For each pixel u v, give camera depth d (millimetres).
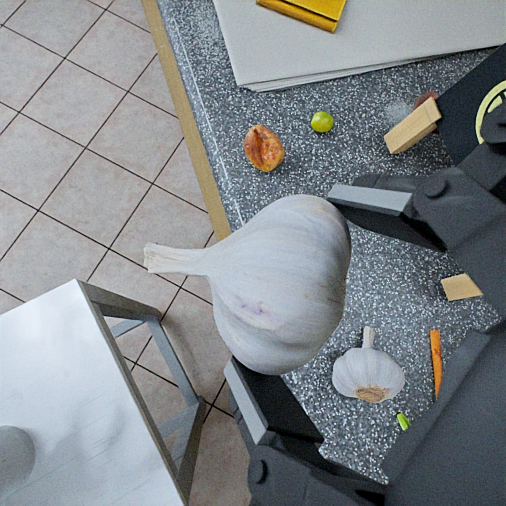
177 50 405
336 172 381
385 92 412
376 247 365
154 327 1032
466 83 306
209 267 105
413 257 366
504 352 52
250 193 365
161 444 493
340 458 313
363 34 420
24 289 1152
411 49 422
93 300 530
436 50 425
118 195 1259
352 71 409
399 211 83
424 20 434
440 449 53
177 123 1349
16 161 1252
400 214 83
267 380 115
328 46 411
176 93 881
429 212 74
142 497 448
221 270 101
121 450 458
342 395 326
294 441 90
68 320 489
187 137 959
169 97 1373
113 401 471
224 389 1139
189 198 1282
